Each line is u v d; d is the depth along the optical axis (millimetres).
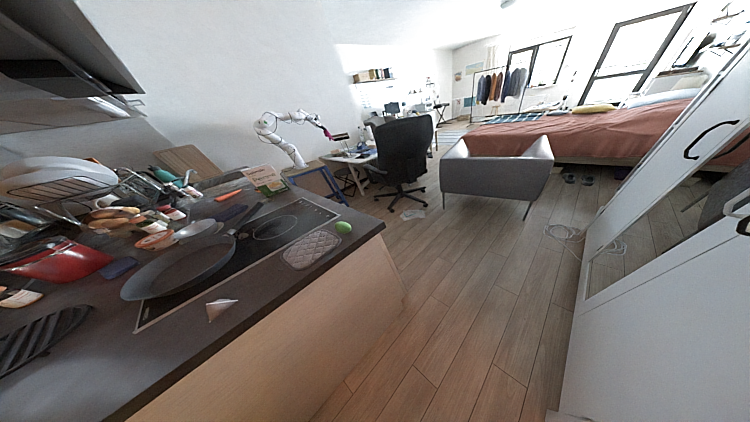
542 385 689
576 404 516
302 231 562
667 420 301
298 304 447
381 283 722
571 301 920
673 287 406
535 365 739
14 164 670
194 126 1394
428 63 5067
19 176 603
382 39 3484
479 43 5105
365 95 4035
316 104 1957
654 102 1790
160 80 1213
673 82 2326
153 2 1097
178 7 1162
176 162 1349
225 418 415
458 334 876
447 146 3821
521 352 781
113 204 844
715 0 2936
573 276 1027
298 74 1745
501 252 1251
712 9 2872
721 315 300
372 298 714
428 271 1214
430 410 681
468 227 1527
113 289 476
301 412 644
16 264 463
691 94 1663
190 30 1225
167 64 1210
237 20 1355
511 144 2062
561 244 1227
